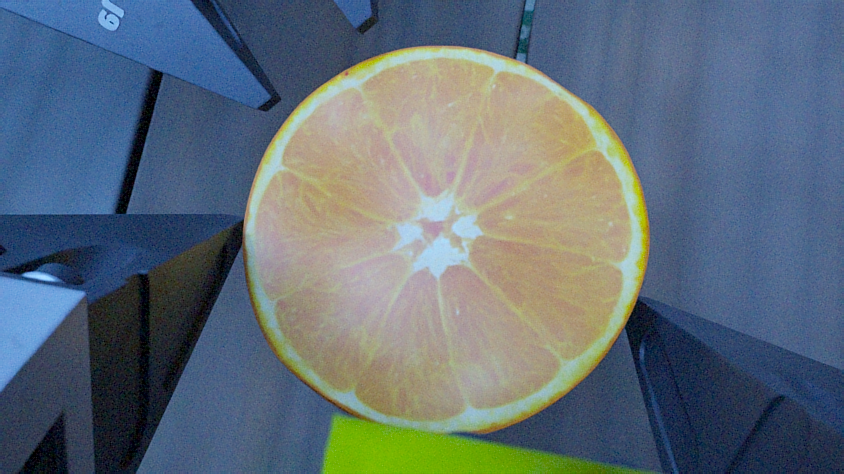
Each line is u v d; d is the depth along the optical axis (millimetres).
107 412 71
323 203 118
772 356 100
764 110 186
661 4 194
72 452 64
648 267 180
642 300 125
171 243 91
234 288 188
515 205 115
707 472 91
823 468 70
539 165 116
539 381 105
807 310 175
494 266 112
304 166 120
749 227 180
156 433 182
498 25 197
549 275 110
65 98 204
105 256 82
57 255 75
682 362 104
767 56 189
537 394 104
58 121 203
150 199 196
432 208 116
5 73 208
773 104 186
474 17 198
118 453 80
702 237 180
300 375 109
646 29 193
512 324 108
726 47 190
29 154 202
